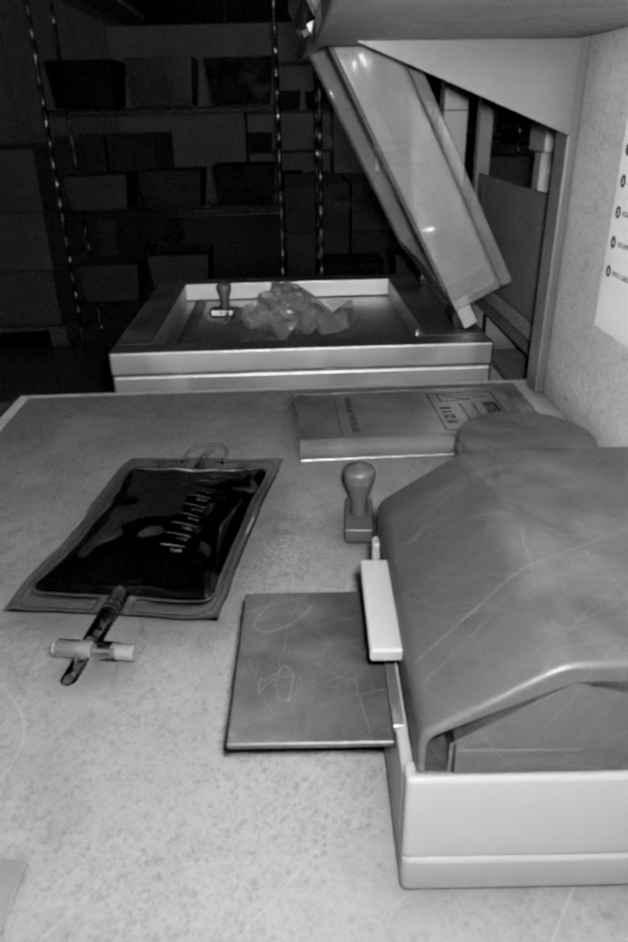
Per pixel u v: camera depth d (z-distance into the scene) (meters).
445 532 0.393
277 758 0.419
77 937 0.328
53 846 0.370
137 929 0.331
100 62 3.468
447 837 0.321
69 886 0.350
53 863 0.361
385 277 1.495
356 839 0.371
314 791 0.398
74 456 0.799
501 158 3.740
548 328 0.911
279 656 0.403
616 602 0.308
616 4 0.517
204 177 3.920
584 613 0.301
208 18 12.949
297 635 0.419
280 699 0.373
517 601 0.317
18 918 0.336
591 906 0.336
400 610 0.366
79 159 4.706
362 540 0.622
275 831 0.376
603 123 0.740
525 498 0.392
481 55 0.760
